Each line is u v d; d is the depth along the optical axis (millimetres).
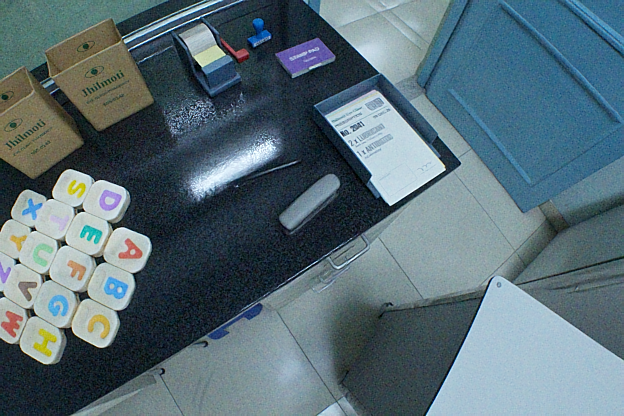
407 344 845
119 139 578
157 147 574
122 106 565
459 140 1732
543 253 1437
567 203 1429
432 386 574
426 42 1997
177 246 513
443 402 507
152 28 652
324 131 581
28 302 448
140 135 582
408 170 557
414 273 1468
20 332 430
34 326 437
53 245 483
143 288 488
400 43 1977
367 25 2022
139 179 551
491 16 1158
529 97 1222
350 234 531
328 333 1365
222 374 1289
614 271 800
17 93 461
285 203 545
